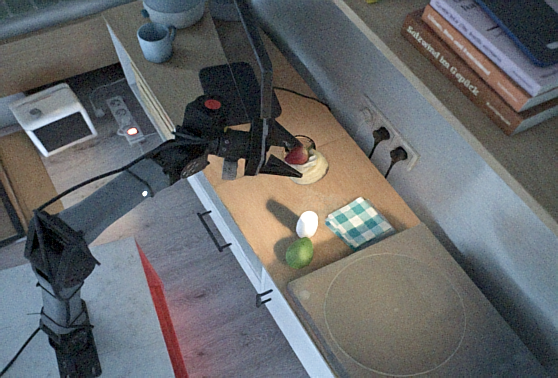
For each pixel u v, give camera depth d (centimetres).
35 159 189.1
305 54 147.3
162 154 87.1
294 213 126.2
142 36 144.9
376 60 116.6
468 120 66.0
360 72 125.3
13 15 157.7
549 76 58.7
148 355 110.1
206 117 85.7
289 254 115.9
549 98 62.5
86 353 108.8
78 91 206.0
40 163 188.4
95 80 209.1
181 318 163.2
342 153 135.4
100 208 79.8
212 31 155.2
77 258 77.6
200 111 86.2
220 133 90.4
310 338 111.7
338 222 124.5
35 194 182.1
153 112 174.5
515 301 114.2
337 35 126.4
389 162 134.4
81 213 78.8
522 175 62.2
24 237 170.4
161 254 173.5
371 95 126.0
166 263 172.0
